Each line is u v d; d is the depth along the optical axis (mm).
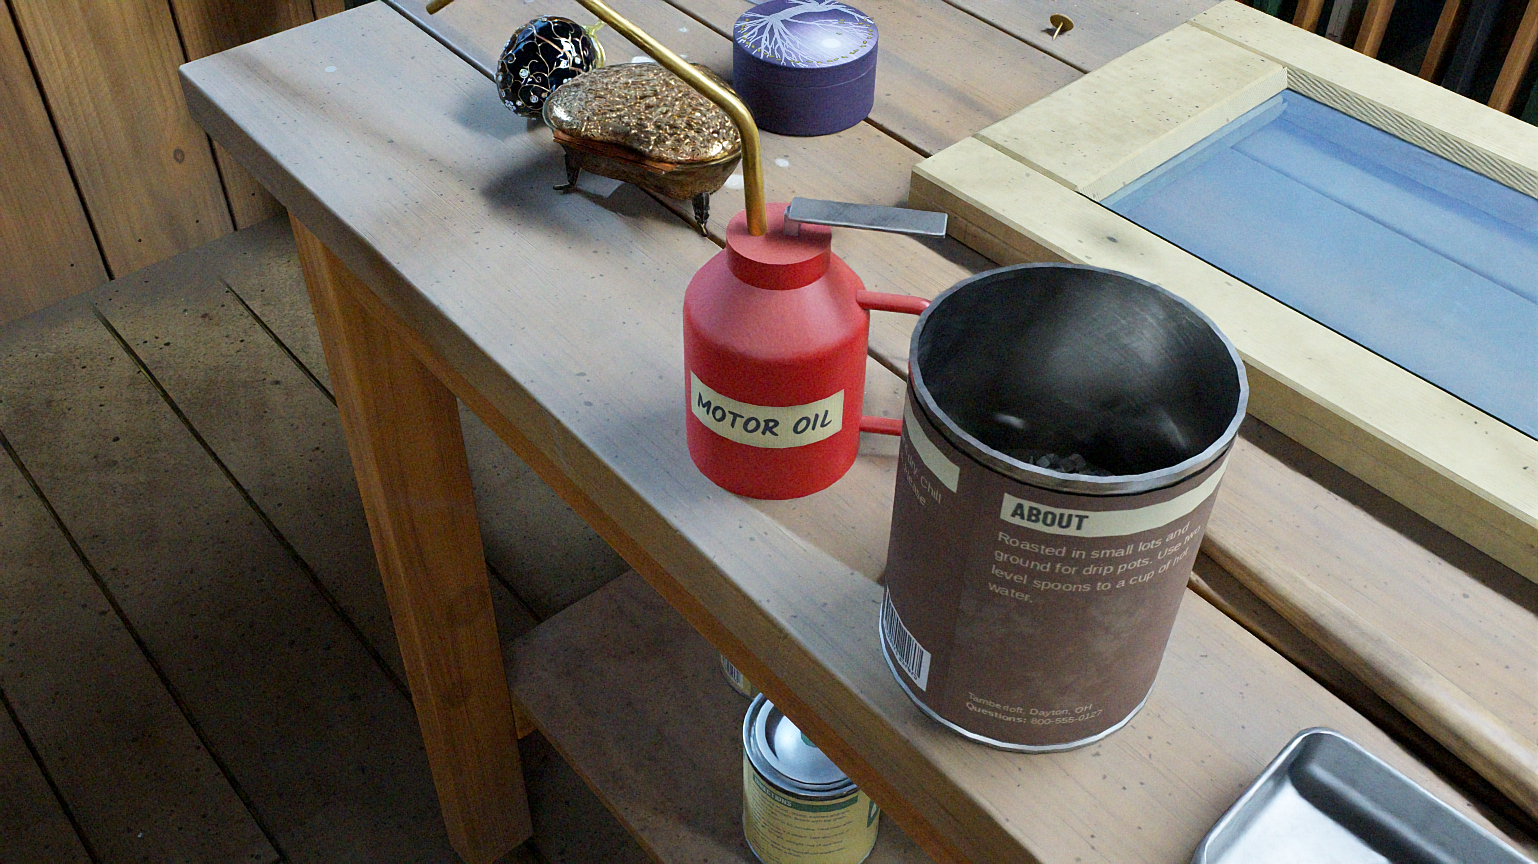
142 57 1893
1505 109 1963
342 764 1465
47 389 1871
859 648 530
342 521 1709
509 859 1390
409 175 752
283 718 1504
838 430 571
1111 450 523
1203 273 655
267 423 1831
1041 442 534
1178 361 478
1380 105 768
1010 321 494
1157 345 482
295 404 1858
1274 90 789
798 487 582
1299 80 792
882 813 1163
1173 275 654
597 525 732
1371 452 586
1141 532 423
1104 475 529
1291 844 471
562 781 1454
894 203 741
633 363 645
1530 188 721
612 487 605
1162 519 422
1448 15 1943
